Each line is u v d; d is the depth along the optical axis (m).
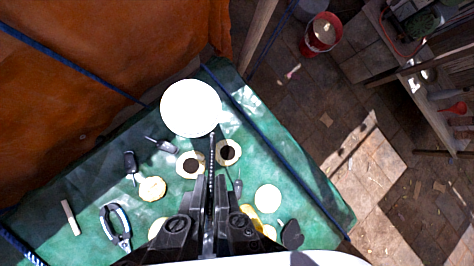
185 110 0.259
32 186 0.468
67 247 0.378
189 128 0.259
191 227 0.071
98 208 0.394
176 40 0.419
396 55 1.098
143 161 0.420
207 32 0.512
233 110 0.476
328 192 0.529
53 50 0.248
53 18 0.215
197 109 0.263
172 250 0.054
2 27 0.182
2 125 0.281
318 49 1.243
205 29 0.487
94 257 0.388
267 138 0.494
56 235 0.375
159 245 0.055
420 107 1.279
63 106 0.335
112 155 0.406
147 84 0.496
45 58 0.254
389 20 1.100
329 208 0.527
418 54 1.286
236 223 0.071
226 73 0.478
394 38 1.100
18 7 0.186
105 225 0.385
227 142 0.447
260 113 0.493
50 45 0.238
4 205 0.440
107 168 0.403
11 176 0.390
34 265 0.364
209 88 0.268
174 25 0.368
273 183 0.491
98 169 0.399
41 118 0.335
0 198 0.424
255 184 0.479
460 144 1.336
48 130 0.360
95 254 0.389
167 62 0.467
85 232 0.387
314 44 1.212
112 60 0.322
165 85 0.699
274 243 0.067
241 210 0.435
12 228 0.359
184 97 0.259
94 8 0.242
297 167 0.511
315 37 1.159
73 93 0.342
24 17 0.197
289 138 0.509
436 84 1.312
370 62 1.243
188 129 0.258
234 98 0.479
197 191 0.087
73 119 0.395
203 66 0.458
